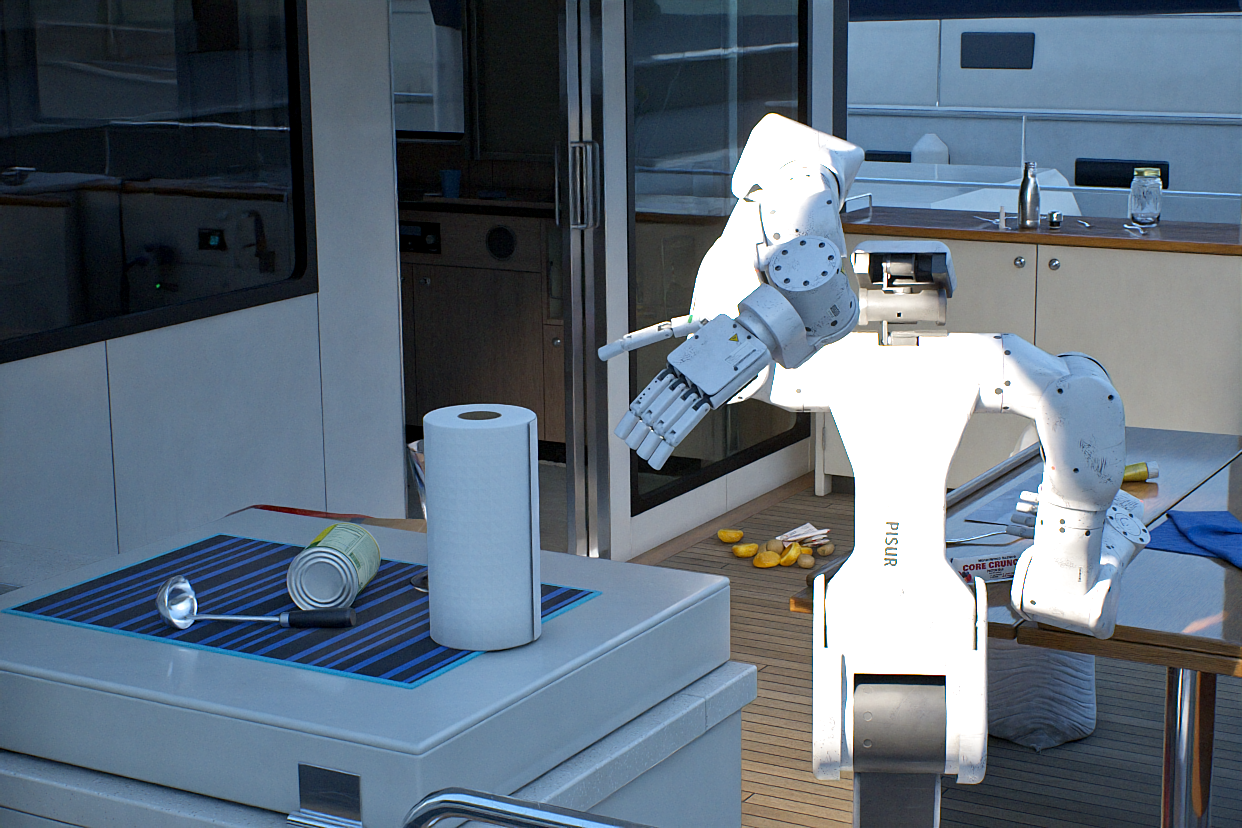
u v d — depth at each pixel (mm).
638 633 2274
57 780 2145
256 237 7727
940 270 2770
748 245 2708
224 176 8208
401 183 7916
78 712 2146
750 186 2611
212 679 2126
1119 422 2741
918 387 2768
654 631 2304
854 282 6678
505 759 2069
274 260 7705
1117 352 6307
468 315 7337
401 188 7762
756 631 5532
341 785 1992
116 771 2135
